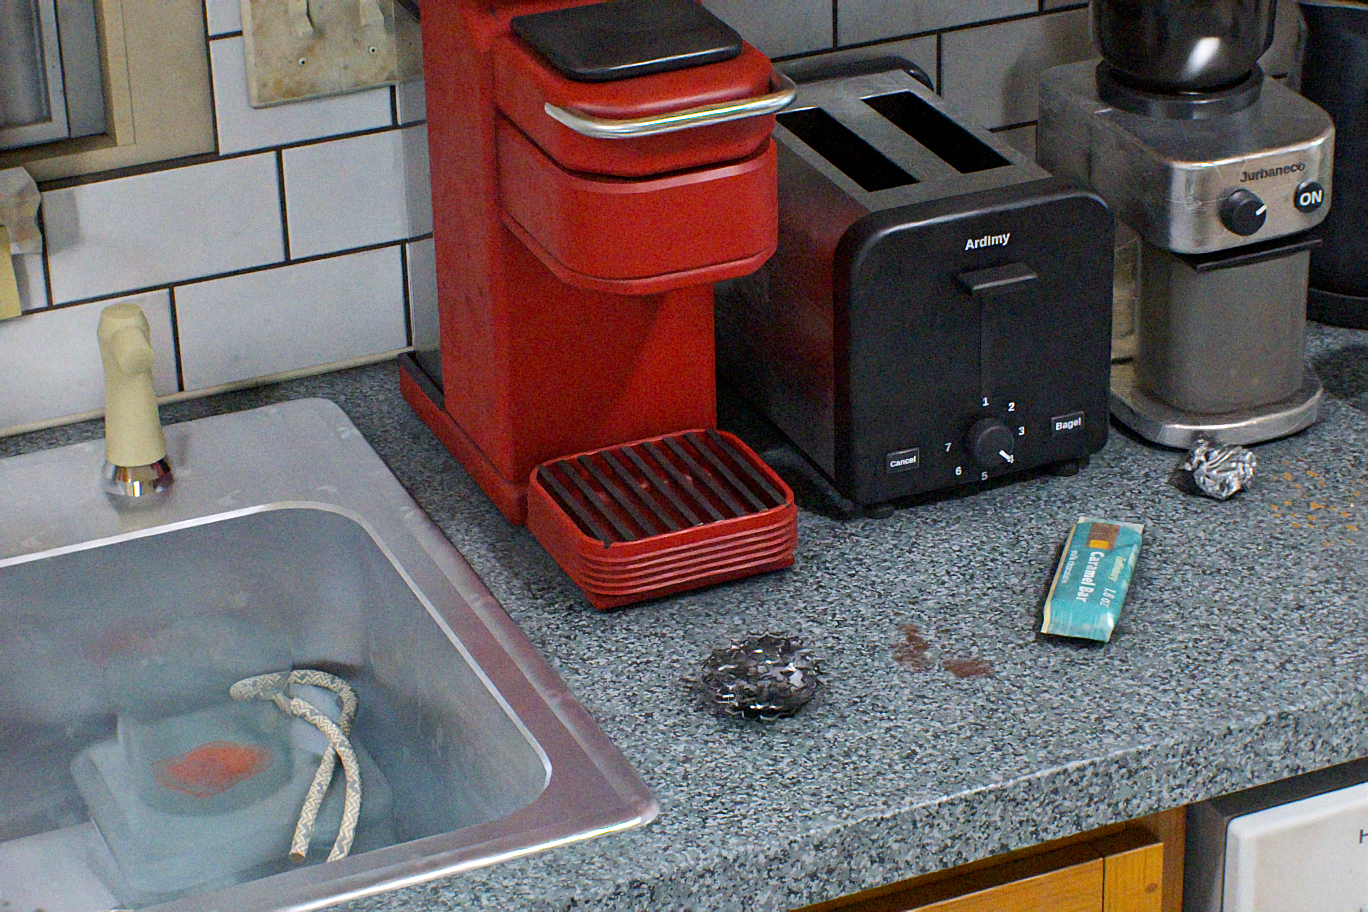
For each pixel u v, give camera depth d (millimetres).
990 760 1849
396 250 2285
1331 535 2062
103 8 2146
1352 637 1955
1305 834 1924
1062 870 1888
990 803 1831
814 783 1833
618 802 1817
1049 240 2054
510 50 1942
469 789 1986
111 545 2094
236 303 2255
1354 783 1949
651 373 2090
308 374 2292
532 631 1985
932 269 2029
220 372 2270
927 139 2195
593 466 2060
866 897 1867
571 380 2070
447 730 2008
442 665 1999
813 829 1794
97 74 2189
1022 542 2064
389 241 2282
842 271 2018
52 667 2107
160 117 2191
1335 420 2197
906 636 1969
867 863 1814
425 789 2065
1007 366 2079
